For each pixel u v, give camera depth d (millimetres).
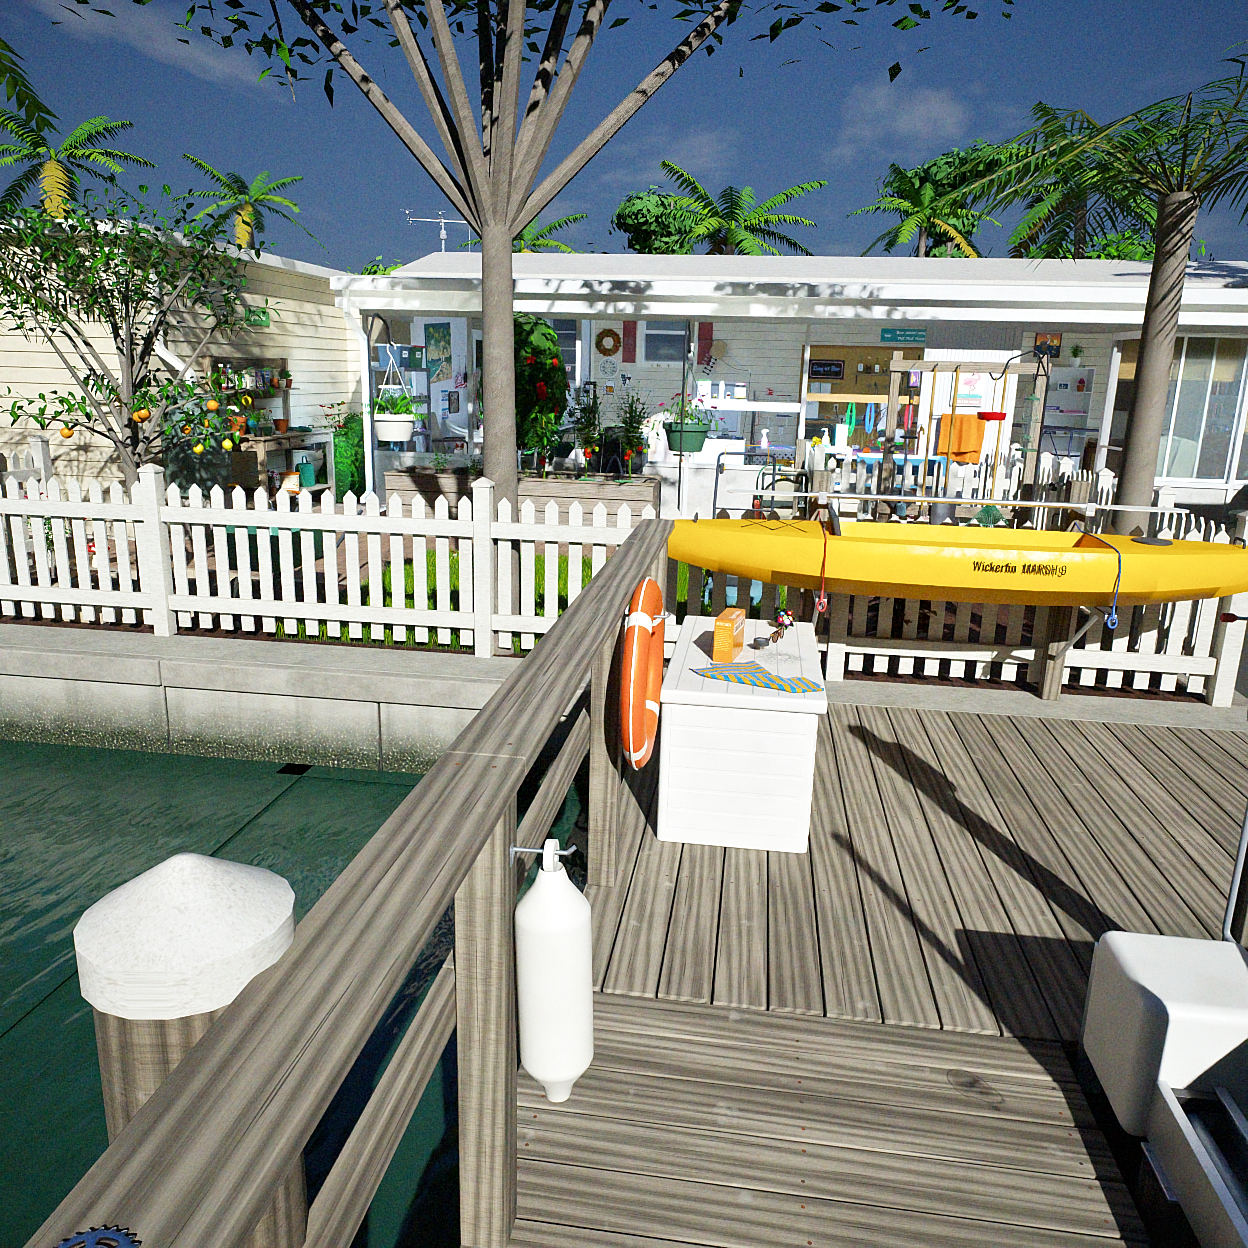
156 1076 1006
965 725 4656
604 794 3035
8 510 5745
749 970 2701
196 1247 709
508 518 5371
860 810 3713
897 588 4394
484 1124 1754
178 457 8590
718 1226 1888
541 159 5089
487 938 1659
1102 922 2988
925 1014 2533
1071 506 4698
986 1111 2204
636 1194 1956
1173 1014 2005
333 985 1011
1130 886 3206
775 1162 2046
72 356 8434
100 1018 1016
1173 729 4677
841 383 15573
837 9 5226
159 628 5765
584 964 1663
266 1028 944
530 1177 1990
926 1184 2000
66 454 8658
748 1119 2161
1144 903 3102
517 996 1706
